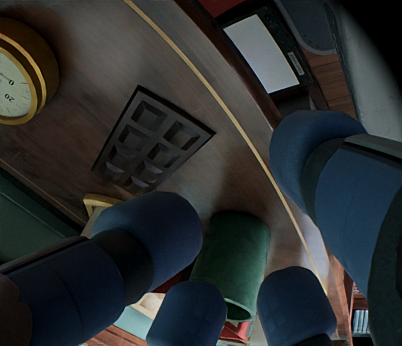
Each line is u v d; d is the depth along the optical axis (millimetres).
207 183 247
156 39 146
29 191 444
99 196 343
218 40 132
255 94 151
